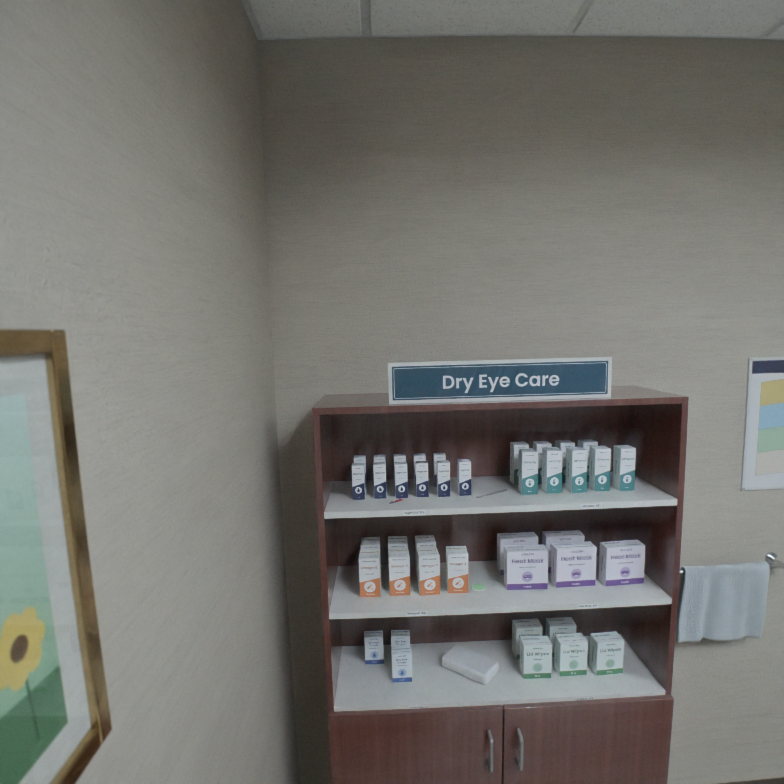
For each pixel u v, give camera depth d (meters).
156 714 0.717
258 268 1.426
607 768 1.429
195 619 0.882
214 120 1.062
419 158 1.524
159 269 0.782
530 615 1.694
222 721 0.996
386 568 1.633
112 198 0.645
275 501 1.557
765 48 1.501
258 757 1.247
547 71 1.500
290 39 1.475
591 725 1.410
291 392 1.602
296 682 1.723
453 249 1.558
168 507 0.790
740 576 1.626
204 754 0.892
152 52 0.765
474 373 1.330
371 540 1.566
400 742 1.404
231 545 1.104
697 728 1.778
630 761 1.428
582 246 1.565
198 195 0.960
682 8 1.342
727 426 1.643
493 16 1.378
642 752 1.425
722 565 1.632
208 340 0.999
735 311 1.598
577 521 1.657
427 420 1.607
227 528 1.081
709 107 1.520
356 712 1.401
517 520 1.653
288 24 1.389
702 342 1.608
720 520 1.683
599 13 1.367
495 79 1.500
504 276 1.571
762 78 1.512
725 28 1.433
